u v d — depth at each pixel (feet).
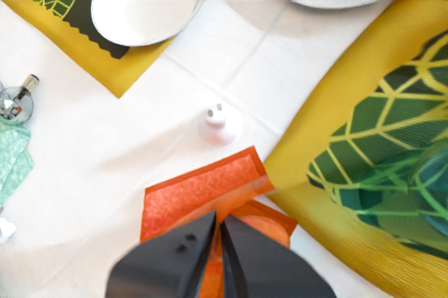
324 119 0.659
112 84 1.141
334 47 0.662
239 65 0.848
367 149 0.585
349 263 0.572
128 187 1.039
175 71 0.991
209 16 0.930
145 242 0.284
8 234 1.262
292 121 0.719
